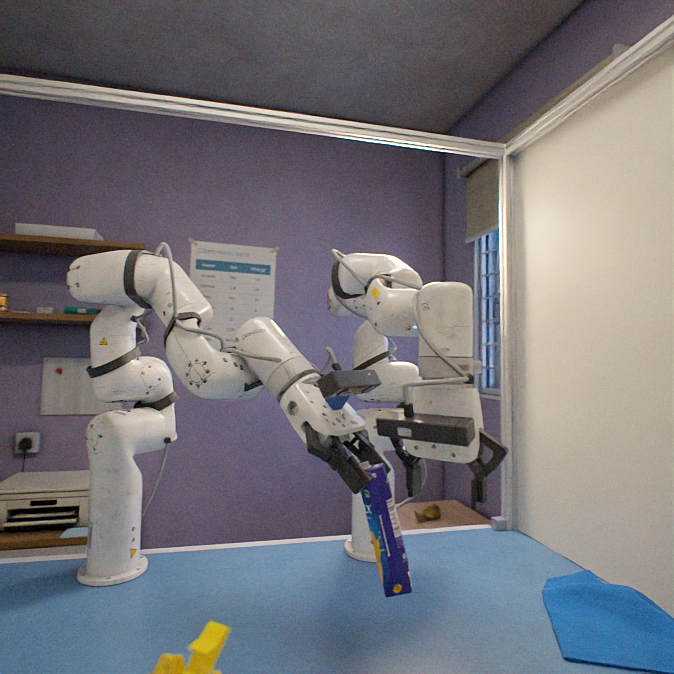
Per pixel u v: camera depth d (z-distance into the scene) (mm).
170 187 2251
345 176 2495
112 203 2177
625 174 867
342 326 2442
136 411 920
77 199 2138
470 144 1190
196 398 2227
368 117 2492
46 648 646
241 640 677
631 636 683
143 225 2208
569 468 986
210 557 961
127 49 1962
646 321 814
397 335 707
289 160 2418
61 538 1607
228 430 2258
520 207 1184
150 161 2233
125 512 865
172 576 873
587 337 948
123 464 864
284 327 2360
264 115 1066
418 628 716
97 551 846
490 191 2163
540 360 1090
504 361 1190
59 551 1602
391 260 908
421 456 631
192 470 2204
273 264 2363
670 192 775
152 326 2193
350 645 670
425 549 1022
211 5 1710
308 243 2419
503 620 741
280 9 1726
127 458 869
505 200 1199
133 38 1893
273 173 2391
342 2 1687
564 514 995
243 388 722
